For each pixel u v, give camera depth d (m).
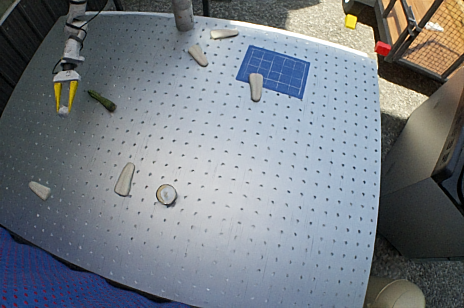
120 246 0.868
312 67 1.145
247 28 1.212
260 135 1.024
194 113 1.047
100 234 0.877
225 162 0.984
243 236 0.899
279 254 0.881
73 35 0.832
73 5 0.759
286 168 0.984
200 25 1.211
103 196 0.925
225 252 0.879
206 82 1.096
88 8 2.060
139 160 0.976
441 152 0.931
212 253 0.876
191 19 1.144
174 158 0.983
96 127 1.016
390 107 2.034
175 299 0.816
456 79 1.264
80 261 0.837
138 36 1.184
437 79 1.654
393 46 1.608
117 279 0.827
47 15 1.562
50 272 0.670
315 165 0.991
